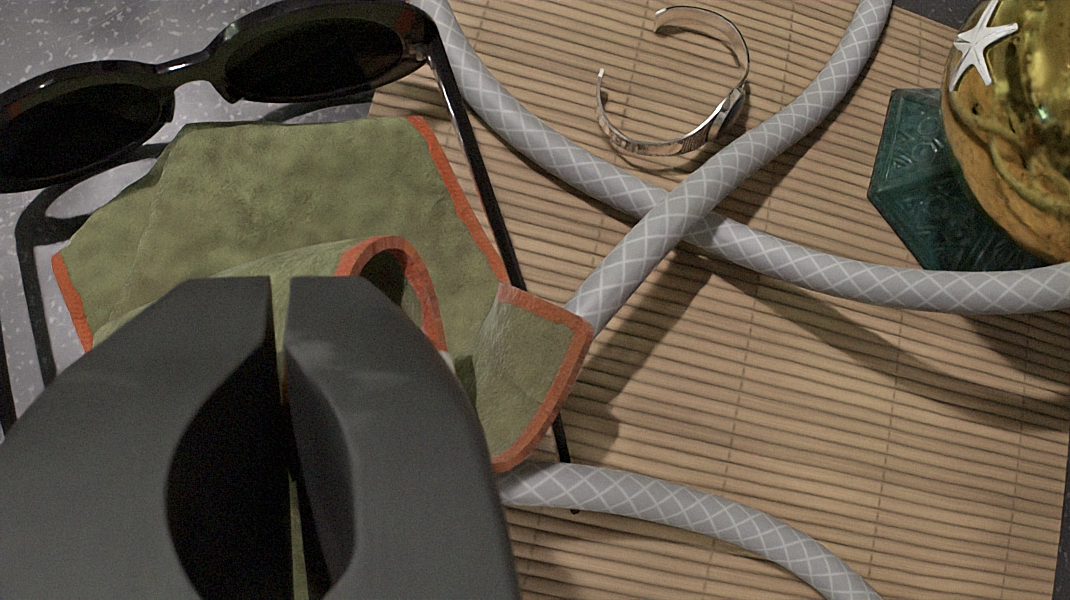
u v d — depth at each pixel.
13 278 0.244
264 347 0.125
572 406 0.257
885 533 0.262
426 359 0.122
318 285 0.141
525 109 0.266
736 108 0.266
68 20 0.266
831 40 0.303
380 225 0.256
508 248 0.235
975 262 0.274
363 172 0.255
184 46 0.270
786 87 0.294
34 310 0.243
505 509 0.247
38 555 0.082
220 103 0.267
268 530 0.141
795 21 0.302
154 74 0.223
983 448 0.274
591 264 0.268
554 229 0.269
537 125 0.263
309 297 0.137
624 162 0.278
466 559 0.091
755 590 0.252
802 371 0.270
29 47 0.262
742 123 0.288
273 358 0.145
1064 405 0.283
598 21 0.289
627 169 0.278
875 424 0.270
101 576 0.082
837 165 0.290
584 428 0.256
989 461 0.273
